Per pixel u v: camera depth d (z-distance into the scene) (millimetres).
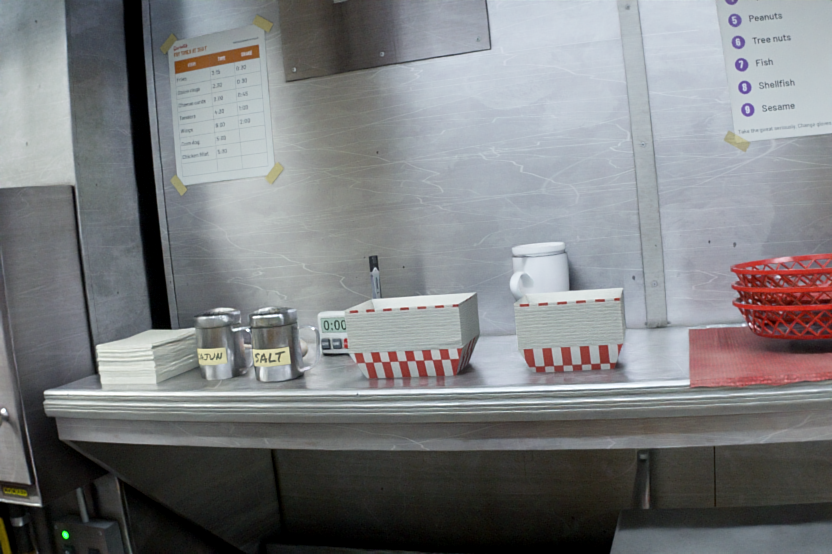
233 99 1450
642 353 1083
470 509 1718
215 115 1466
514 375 1035
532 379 1002
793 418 885
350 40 1366
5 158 1392
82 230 1352
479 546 1722
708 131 1209
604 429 956
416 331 1063
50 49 1333
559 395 951
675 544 995
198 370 1283
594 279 1290
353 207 1403
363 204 1397
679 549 979
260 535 1767
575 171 1280
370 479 1784
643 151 1240
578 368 1023
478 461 1700
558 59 1267
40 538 1476
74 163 1339
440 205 1355
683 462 1567
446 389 996
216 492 1619
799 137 1166
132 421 1173
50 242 1284
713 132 1206
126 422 1177
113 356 1223
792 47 1151
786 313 940
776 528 991
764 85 1172
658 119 1230
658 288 1257
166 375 1230
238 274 1489
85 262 1356
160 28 1486
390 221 1385
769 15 1155
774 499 1516
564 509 1653
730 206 1211
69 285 1323
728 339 1096
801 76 1152
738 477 1535
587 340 1004
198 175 1491
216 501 1615
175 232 1523
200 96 1472
